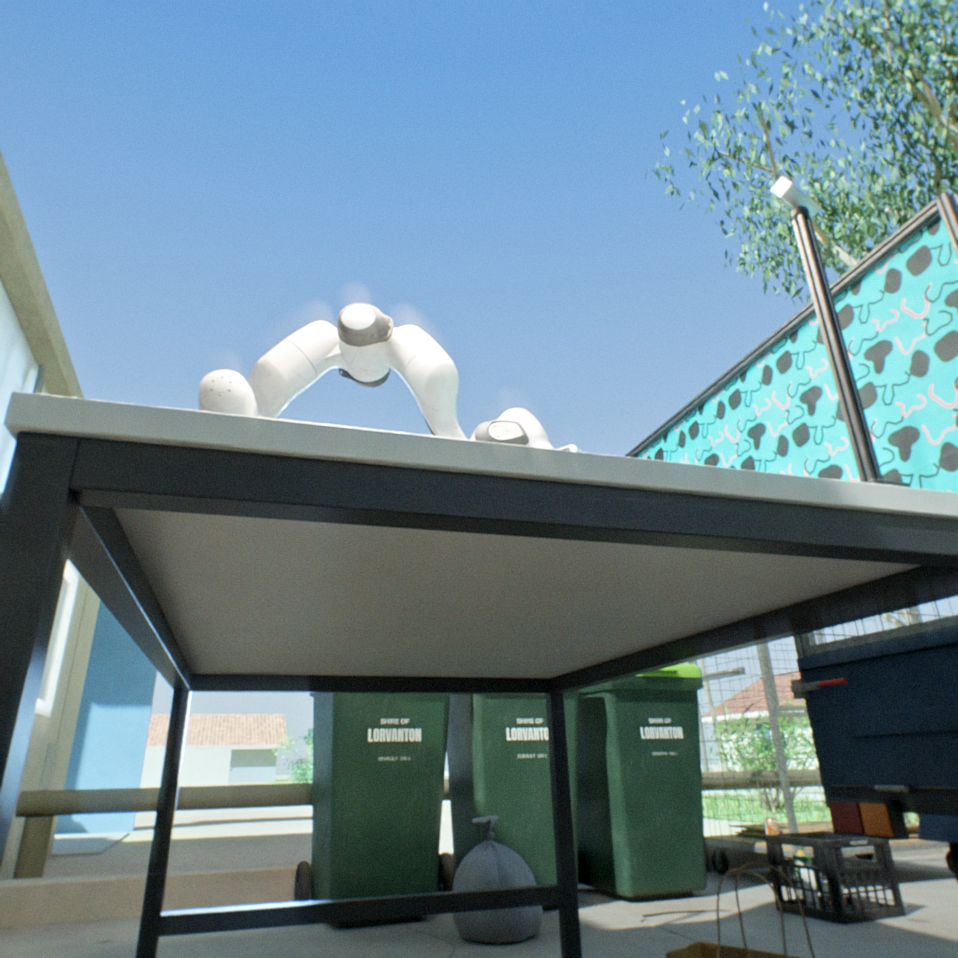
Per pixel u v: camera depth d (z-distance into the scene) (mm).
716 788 4574
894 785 1597
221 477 660
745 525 814
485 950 2417
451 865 3356
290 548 974
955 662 1500
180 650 1725
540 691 2460
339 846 2838
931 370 1215
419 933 2689
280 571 1084
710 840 3904
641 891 3175
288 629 1527
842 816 1698
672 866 3257
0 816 527
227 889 3279
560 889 2229
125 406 650
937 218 1232
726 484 817
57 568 609
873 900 3121
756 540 813
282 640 1654
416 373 1508
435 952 2406
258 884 3325
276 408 1533
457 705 3456
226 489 657
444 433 1539
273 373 1497
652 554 1041
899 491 893
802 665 1871
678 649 1753
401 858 2904
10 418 617
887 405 1295
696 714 3533
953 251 1196
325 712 3158
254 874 3335
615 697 3412
